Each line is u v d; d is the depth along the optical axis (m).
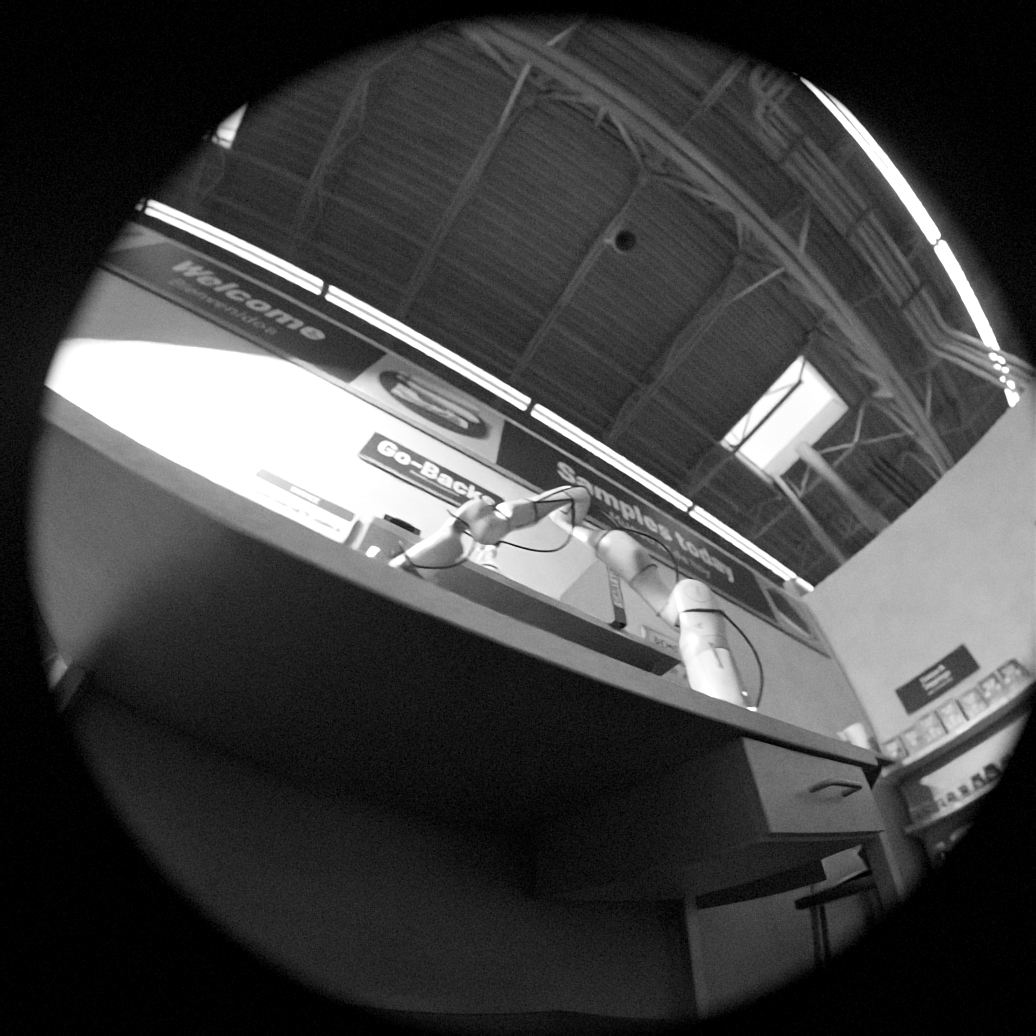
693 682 0.704
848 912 1.118
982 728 1.760
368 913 0.572
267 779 0.641
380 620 0.374
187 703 0.518
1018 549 2.011
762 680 0.731
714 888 0.732
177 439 0.998
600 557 0.999
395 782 0.647
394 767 0.602
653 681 0.483
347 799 0.702
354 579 0.346
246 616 0.377
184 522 0.304
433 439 1.798
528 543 1.662
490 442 2.061
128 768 0.497
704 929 0.856
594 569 1.392
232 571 0.338
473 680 0.434
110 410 0.896
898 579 2.797
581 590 1.404
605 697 0.455
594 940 0.726
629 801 0.638
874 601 2.911
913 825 1.687
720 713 0.513
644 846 0.563
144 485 0.280
